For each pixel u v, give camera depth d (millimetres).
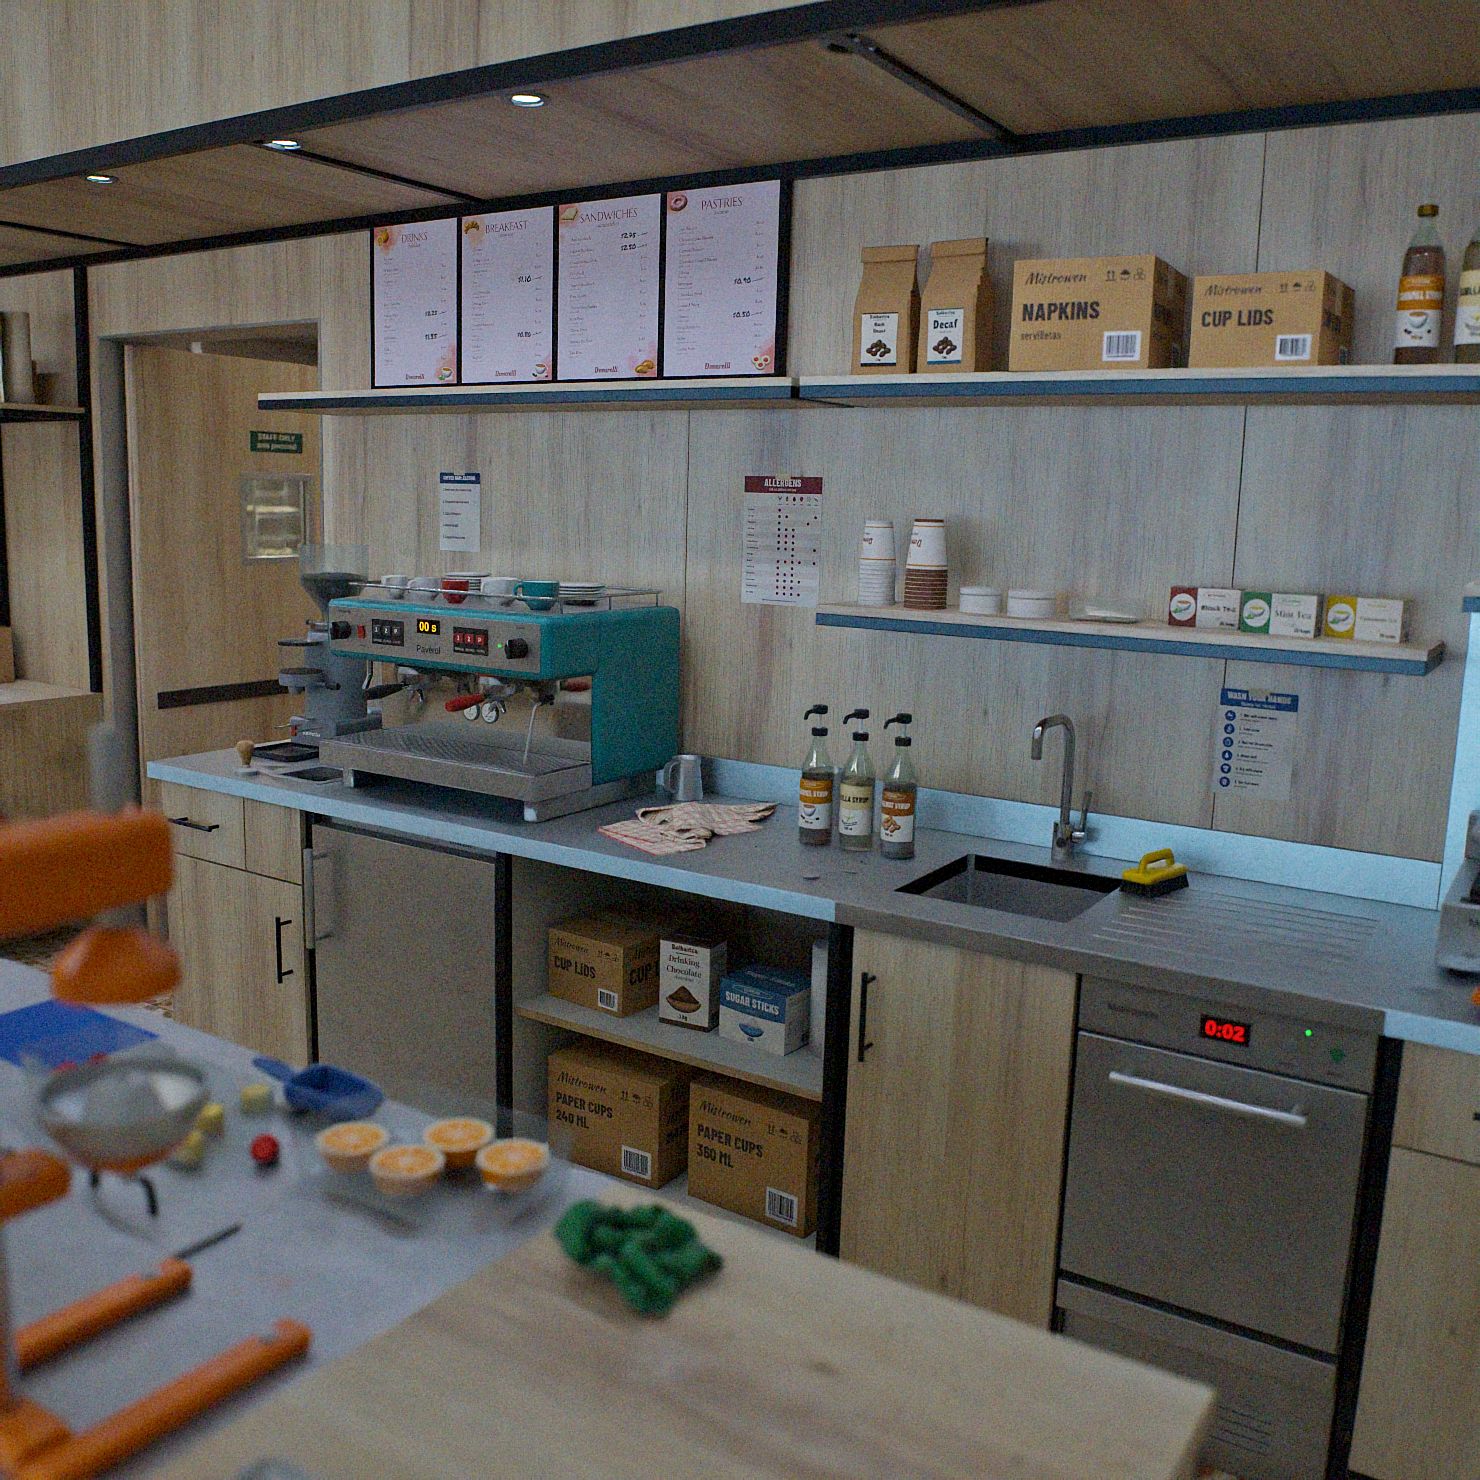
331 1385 1108
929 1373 1149
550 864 3120
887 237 3004
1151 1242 2302
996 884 2881
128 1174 1090
